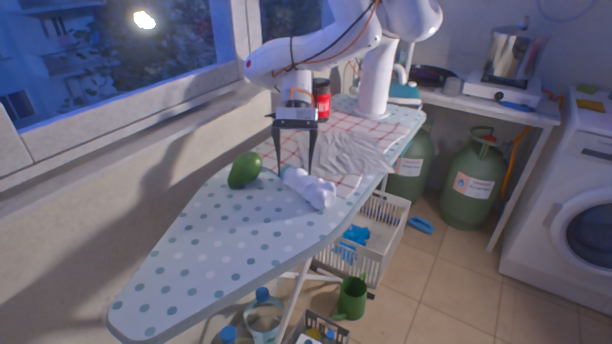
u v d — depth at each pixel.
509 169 1.634
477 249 1.778
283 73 0.757
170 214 0.808
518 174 1.895
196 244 0.605
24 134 0.491
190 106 0.749
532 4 1.485
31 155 0.508
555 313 1.457
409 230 1.895
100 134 0.593
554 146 1.389
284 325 1.009
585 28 1.427
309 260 1.014
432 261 1.705
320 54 0.699
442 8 1.686
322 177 0.792
